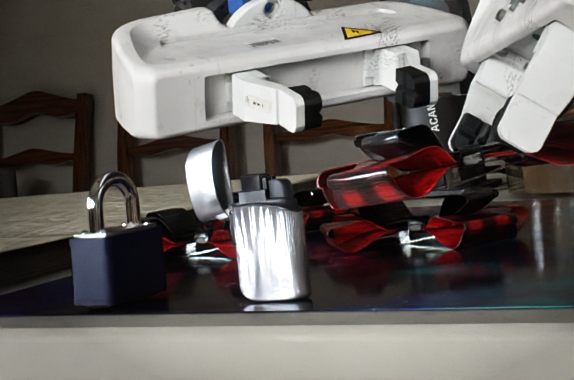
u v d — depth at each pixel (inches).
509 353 16.42
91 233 21.92
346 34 23.40
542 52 16.56
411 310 18.51
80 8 138.74
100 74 136.96
